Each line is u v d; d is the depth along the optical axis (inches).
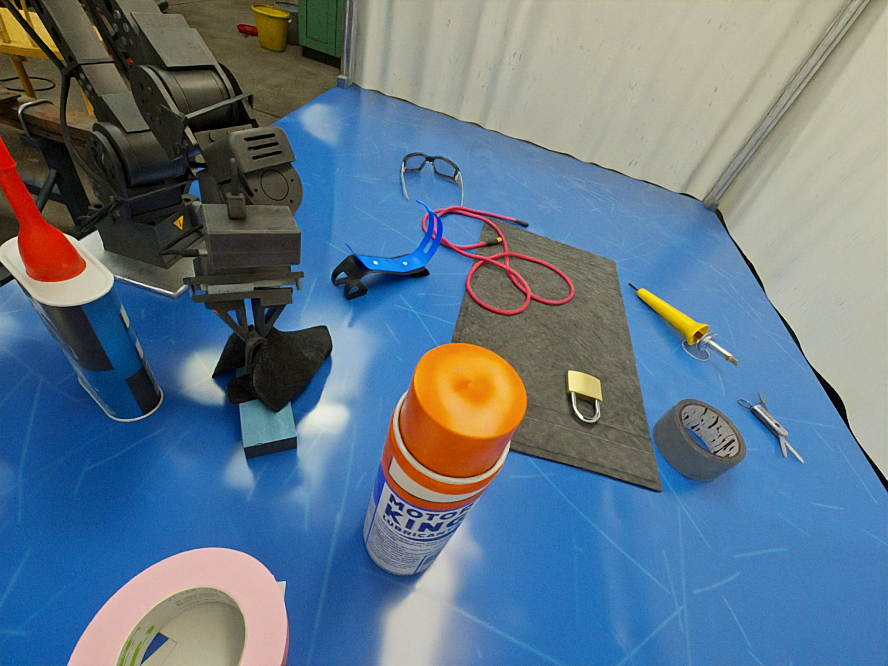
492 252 31.82
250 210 12.92
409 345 23.27
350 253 27.74
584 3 42.22
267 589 12.36
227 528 14.93
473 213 35.74
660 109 47.11
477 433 8.70
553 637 15.05
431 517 11.11
